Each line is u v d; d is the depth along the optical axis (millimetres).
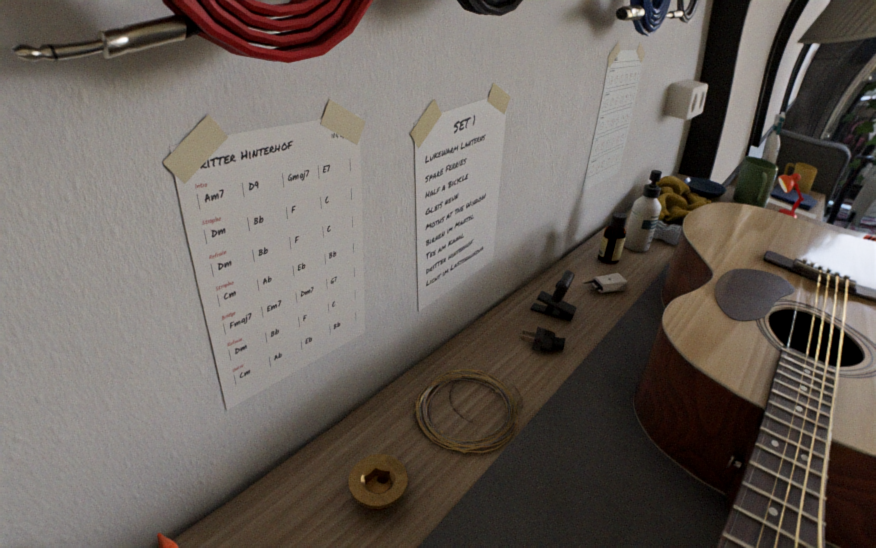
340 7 264
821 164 1607
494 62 477
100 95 233
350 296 443
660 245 834
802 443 312
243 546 370
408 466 440
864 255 589
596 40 622
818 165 1615
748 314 463
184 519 390
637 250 809
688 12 734
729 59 1023
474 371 543
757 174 964
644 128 895
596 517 397
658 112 926
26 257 232
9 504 269
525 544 376
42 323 251
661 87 889
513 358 571
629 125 825
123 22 226
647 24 592
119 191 262
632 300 684
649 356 478
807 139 1631
